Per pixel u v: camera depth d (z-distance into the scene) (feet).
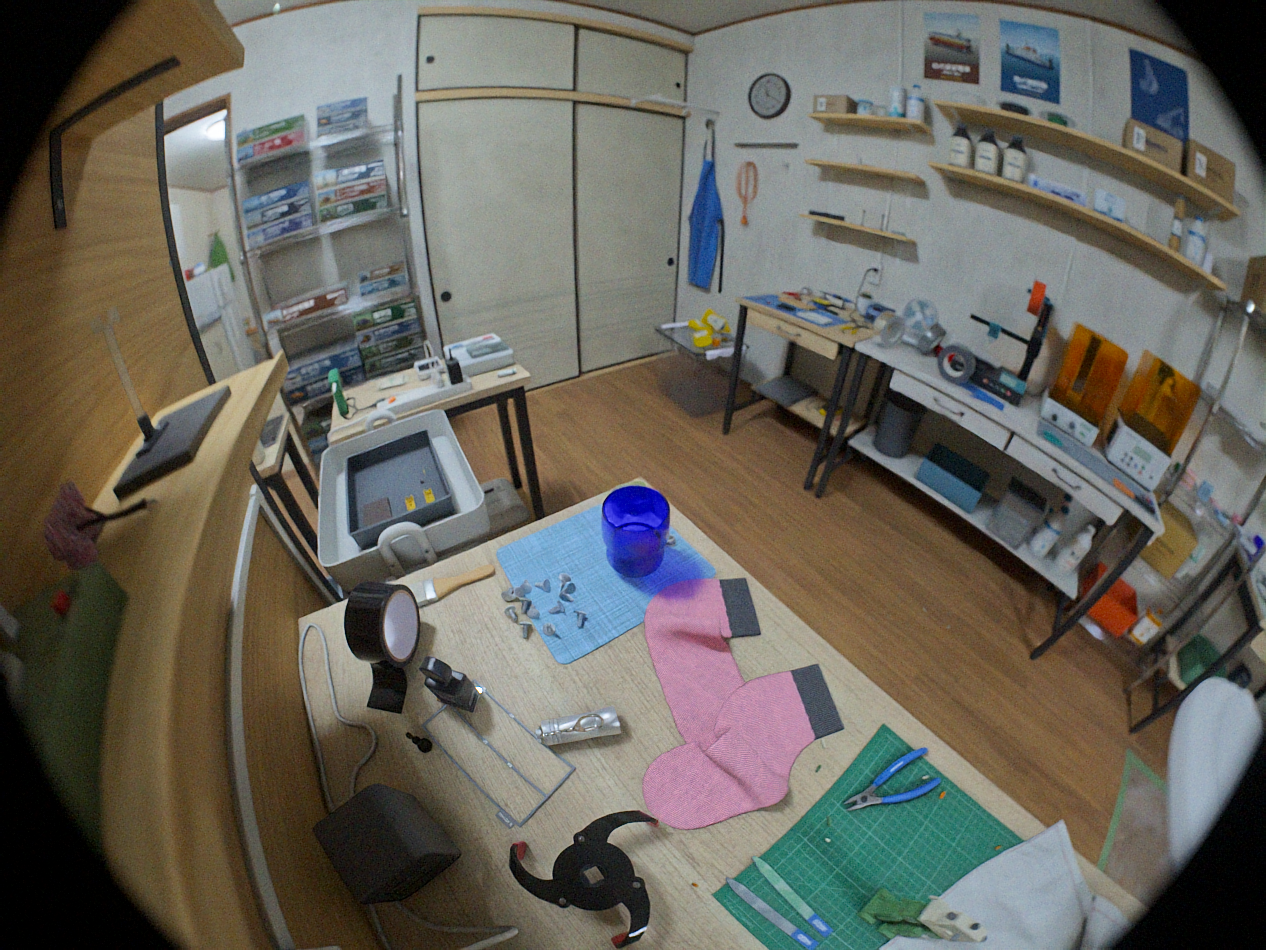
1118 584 2.668
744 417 7.447
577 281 7.523
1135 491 1.946
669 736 1.114
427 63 3.620
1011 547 3.559
